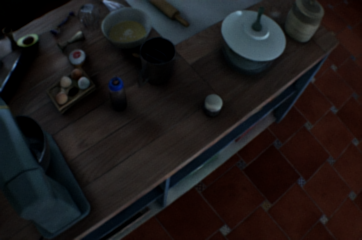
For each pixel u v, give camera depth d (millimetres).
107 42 1243
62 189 845
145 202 1385
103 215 932
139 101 1128
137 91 1146
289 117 2222
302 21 1225
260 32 1090
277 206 1910
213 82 1191
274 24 1151
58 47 1217
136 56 1167
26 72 1150
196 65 1221
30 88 1118
